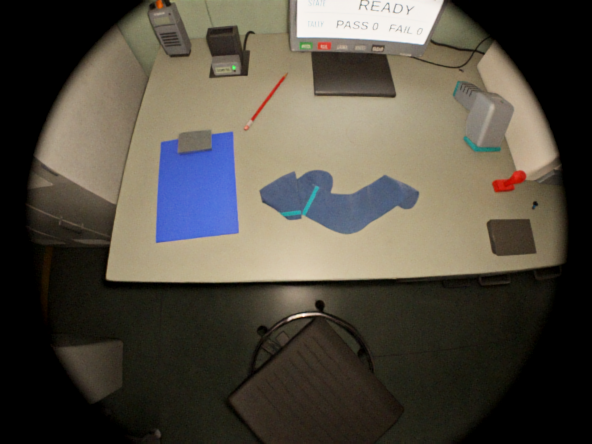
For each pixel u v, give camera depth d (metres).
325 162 0.450
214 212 0.419
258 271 0.396
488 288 1.116
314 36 0.413
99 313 1.069
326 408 0.571
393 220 0.421
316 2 0.350
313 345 0.613
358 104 0.488
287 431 0.554
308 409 0.570
